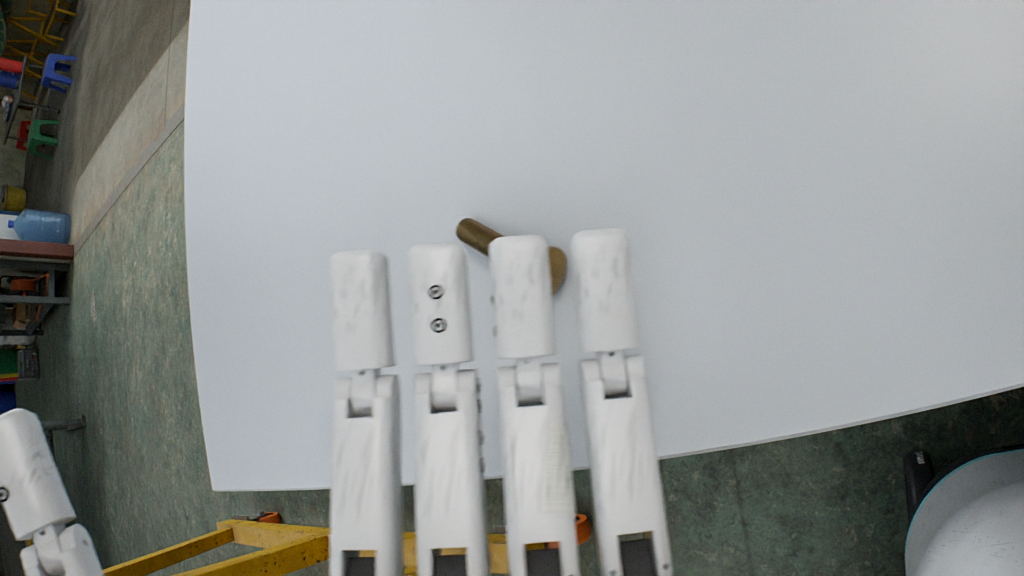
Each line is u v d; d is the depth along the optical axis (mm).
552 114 226
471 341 133
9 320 4261
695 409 188
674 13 197
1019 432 682
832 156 165
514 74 238
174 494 2263
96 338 3051
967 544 442
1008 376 133
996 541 426
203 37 437
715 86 188
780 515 890
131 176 2744
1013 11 131
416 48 274
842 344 162
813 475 864
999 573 420
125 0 3321
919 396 148
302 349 316
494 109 243
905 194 152
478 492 118
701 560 962
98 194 3177
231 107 388
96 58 3649
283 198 335
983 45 137
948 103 144
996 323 136
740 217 182
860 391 158
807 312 169
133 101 2865
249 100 372
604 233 131
